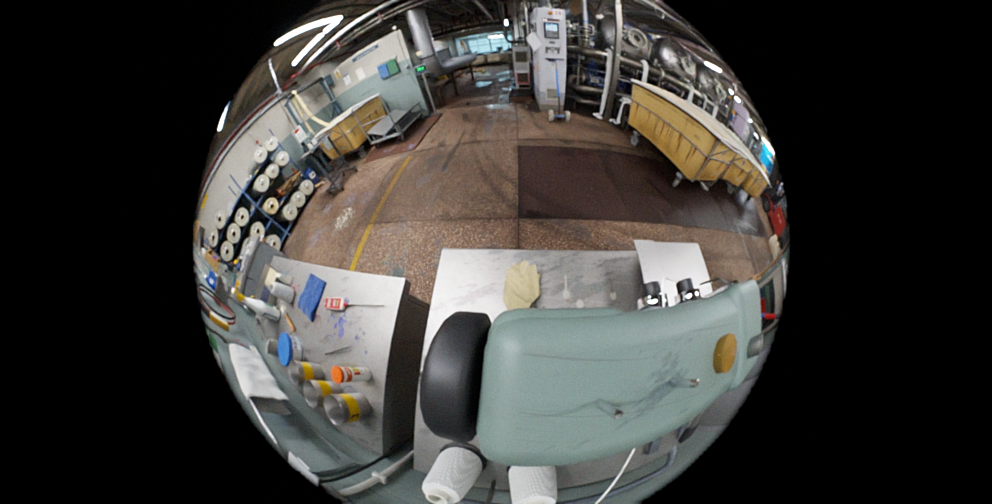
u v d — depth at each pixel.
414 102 3.119
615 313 0.074
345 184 2.453
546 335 0.066
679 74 1.131
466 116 2.956
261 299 0.445
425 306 0.537
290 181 2.022
